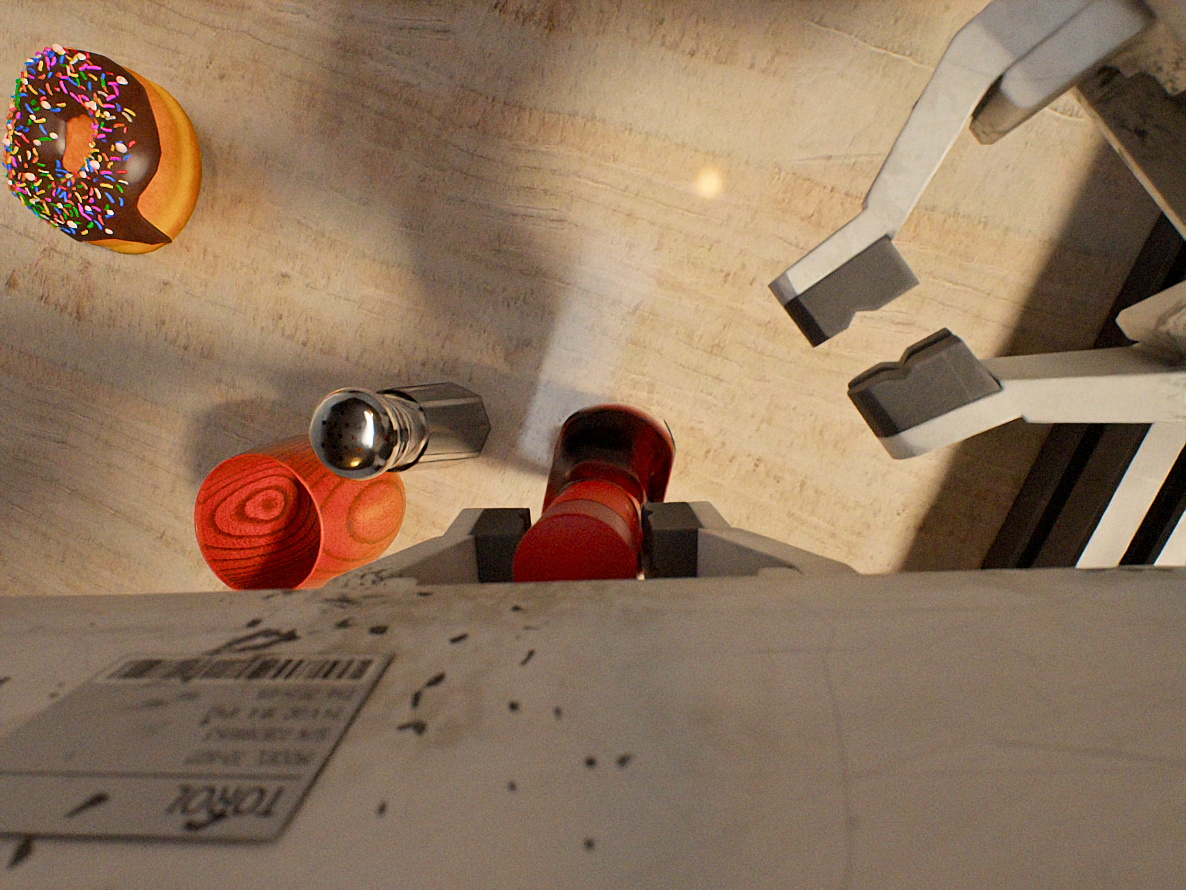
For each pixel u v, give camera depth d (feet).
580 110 0.759
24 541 1.047
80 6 0.903
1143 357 0.208
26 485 1.032
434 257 0.823
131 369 0.956
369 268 0.846
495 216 0.798
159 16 0.875
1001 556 0.682
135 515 0.987
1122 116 0.211
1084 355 0.229
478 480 0.846
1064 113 0.648
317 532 0.852
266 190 0.868
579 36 0.749
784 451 0.750
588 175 0.766
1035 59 0.175
